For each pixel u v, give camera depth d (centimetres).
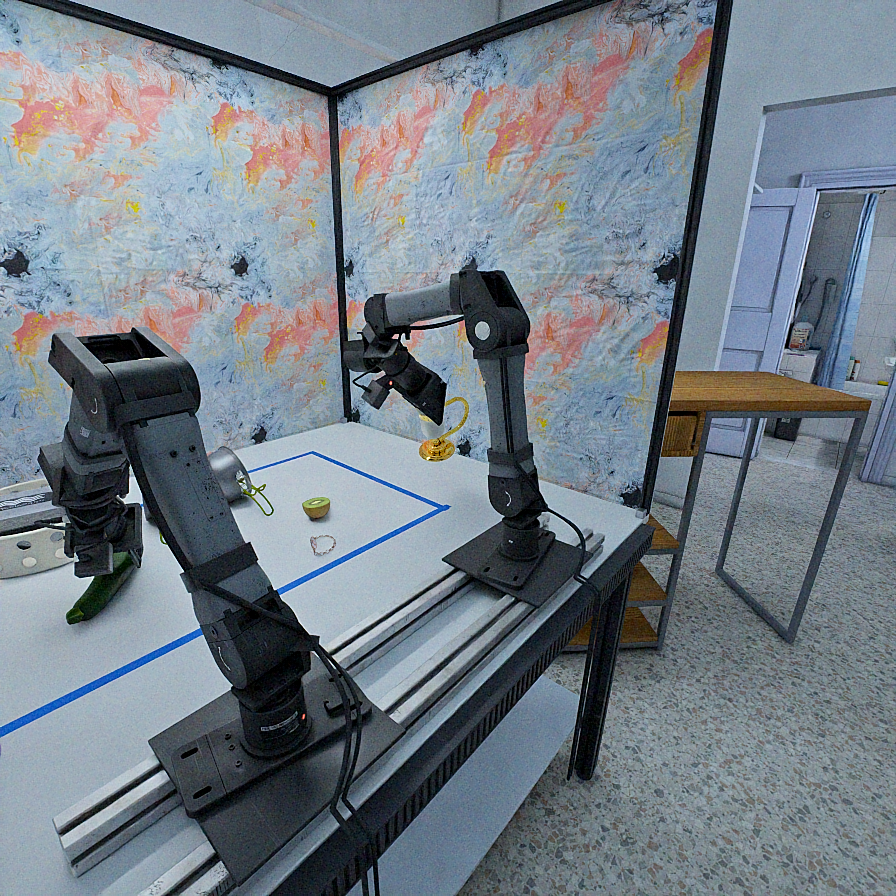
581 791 129.0
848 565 235.3
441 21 258.7
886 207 415.5
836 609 202.8
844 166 305.4
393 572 83.8
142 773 44.5
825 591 215.0
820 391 161.9
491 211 113.4
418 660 64.5
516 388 72.3
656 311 94.9
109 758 49.9
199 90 111.6
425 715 54.5
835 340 414.4
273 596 45.2
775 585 219.4
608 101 90.8
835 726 147.8
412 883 88.8
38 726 53.1
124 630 68.5
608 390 105.6
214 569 42.4
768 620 194.2
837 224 441.0
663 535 168.4
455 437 139.3
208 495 44.4
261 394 143.1
